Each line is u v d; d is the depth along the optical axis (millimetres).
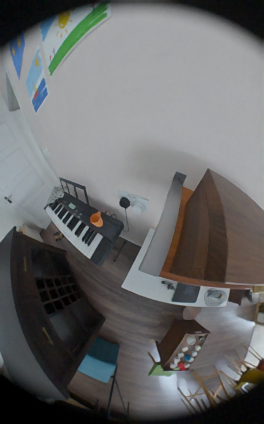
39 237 916
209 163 132
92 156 266
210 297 219
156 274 102
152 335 343
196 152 131
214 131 75
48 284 373
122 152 215
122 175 293
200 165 149
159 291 294
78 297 573
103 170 309
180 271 76
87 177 398
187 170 177
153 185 271
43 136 215
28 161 491
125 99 84
